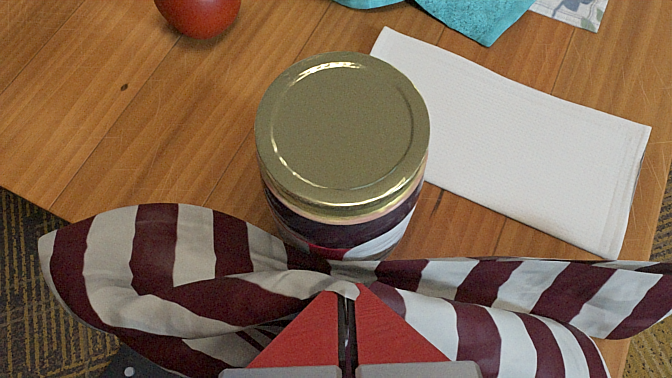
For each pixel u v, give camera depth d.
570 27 0.365
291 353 0.126
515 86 0.340
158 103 0.342
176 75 0.352
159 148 0.327
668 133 0.327
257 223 0.305
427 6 0.366
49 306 1.016
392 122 0.186
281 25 0.369
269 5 0.377
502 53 0.356
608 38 0.360
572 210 0.301
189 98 0.343
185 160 0.324
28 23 0.373
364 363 0.121
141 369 0.952
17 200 1.115
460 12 0.361
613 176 0.310
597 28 0.363
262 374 0.115
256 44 0.362
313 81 0.194
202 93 0.345
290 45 0.361
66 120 0.337
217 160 0.323
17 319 1.006
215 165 0.322
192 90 0.346
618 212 0.300
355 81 0.194
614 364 0.269
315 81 0.194
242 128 0.333
